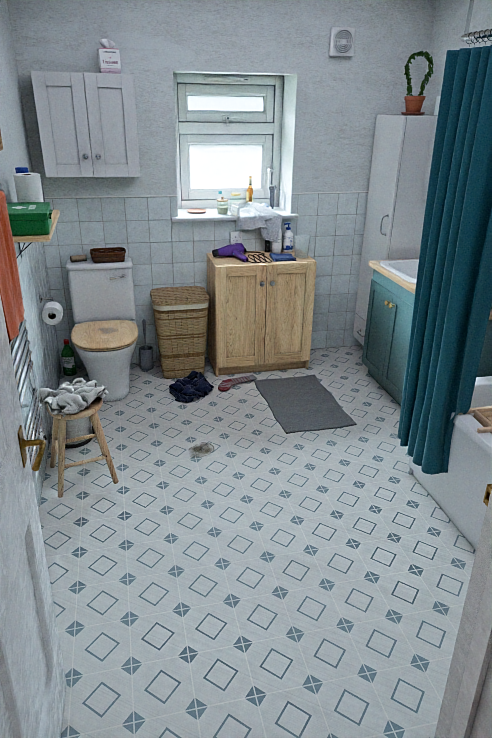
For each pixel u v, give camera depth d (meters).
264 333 3.995
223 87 3.907
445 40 3.619
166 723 1.831
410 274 3.807
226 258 3.901
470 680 0.877
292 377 4.072
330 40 3.622
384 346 3.751
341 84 3.768
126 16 3.352
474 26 3.339
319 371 4.189
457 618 2.213
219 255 3.905
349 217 4.165
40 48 3.326
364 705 1.894
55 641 1.775
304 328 4.048
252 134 4.076
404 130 3.561
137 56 3.446
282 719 1.847
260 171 4.217
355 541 2.580
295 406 3.686
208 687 1.940
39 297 3.344
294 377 4.072
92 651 2.059
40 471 2.881
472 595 0.871
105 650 2.063
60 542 2.551
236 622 2.176
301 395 3.825
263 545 2.547
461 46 3.466
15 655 1.289
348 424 3.491
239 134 4.057
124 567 2.420
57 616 2.194
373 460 3.161
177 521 2.683
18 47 3.302
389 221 3.807
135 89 3.515
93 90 3.292
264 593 2.303
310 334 4.079
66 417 2.707
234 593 2.301
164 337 3.870
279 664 2.021
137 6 3.344
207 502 2.811
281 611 2.225
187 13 3.412
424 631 2.156
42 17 3.268
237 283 3.802
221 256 3.949
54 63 3.370
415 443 2.749
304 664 2.022
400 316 3.521
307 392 3.863
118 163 3.488
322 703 1.897
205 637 2.115
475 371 2.440
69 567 2.418
